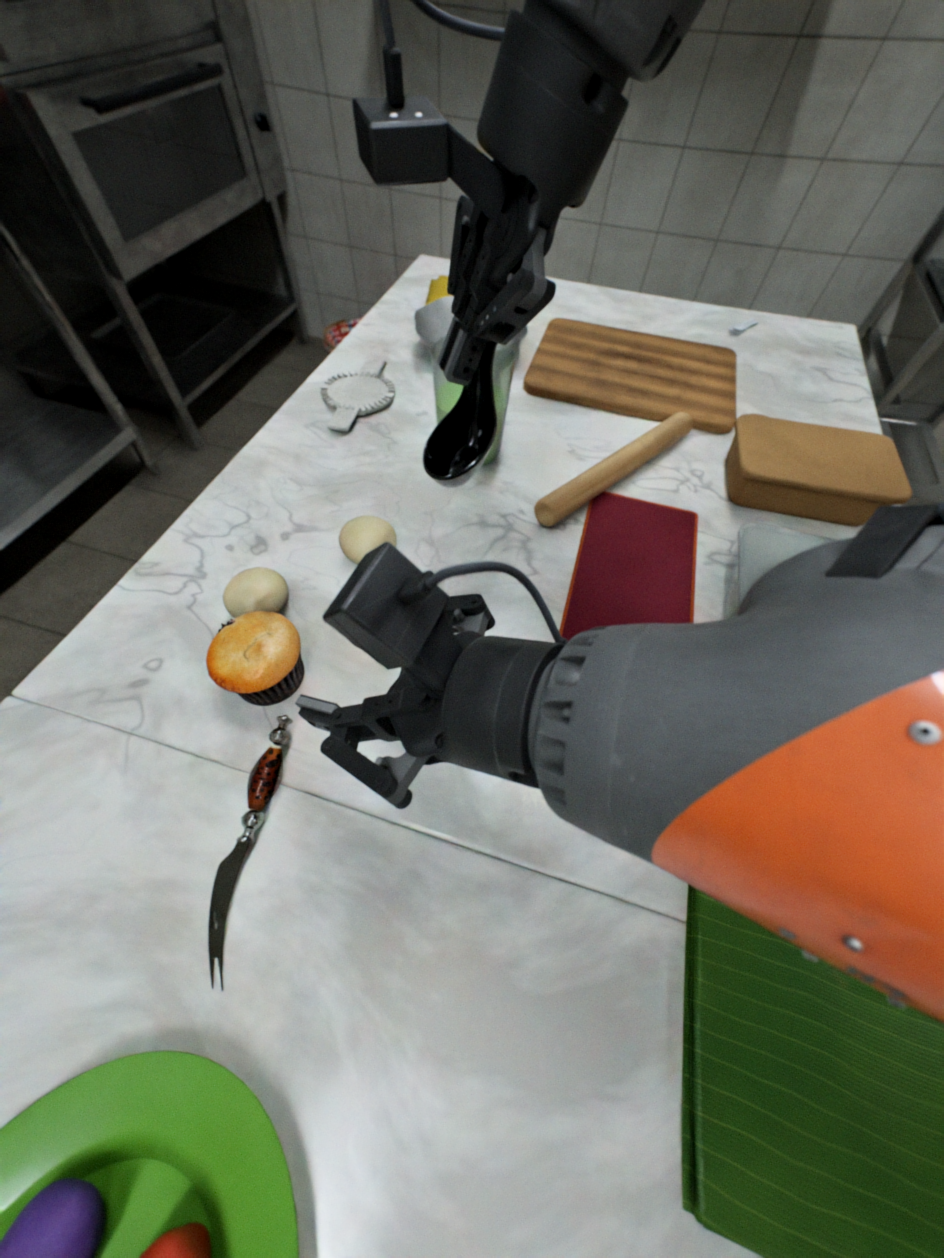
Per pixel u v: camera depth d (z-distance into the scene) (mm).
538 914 340
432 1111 284
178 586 485
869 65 1363
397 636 215
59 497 1474
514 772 240
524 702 220
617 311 857
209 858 351
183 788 377
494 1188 270
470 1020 307
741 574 526
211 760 394
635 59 249
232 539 523
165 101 1413
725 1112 282
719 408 677
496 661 239
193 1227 250
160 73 1384
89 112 1245
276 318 2113
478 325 333
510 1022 307
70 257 1378
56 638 1399
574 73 251
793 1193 268
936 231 1530
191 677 430
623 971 324
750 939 327
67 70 1220
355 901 340
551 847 365
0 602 1459
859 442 573
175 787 378
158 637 452
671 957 330
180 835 359
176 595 479
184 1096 274
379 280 2103
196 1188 265
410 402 678
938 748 130
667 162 1580
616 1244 263
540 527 552
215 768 387
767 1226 261
